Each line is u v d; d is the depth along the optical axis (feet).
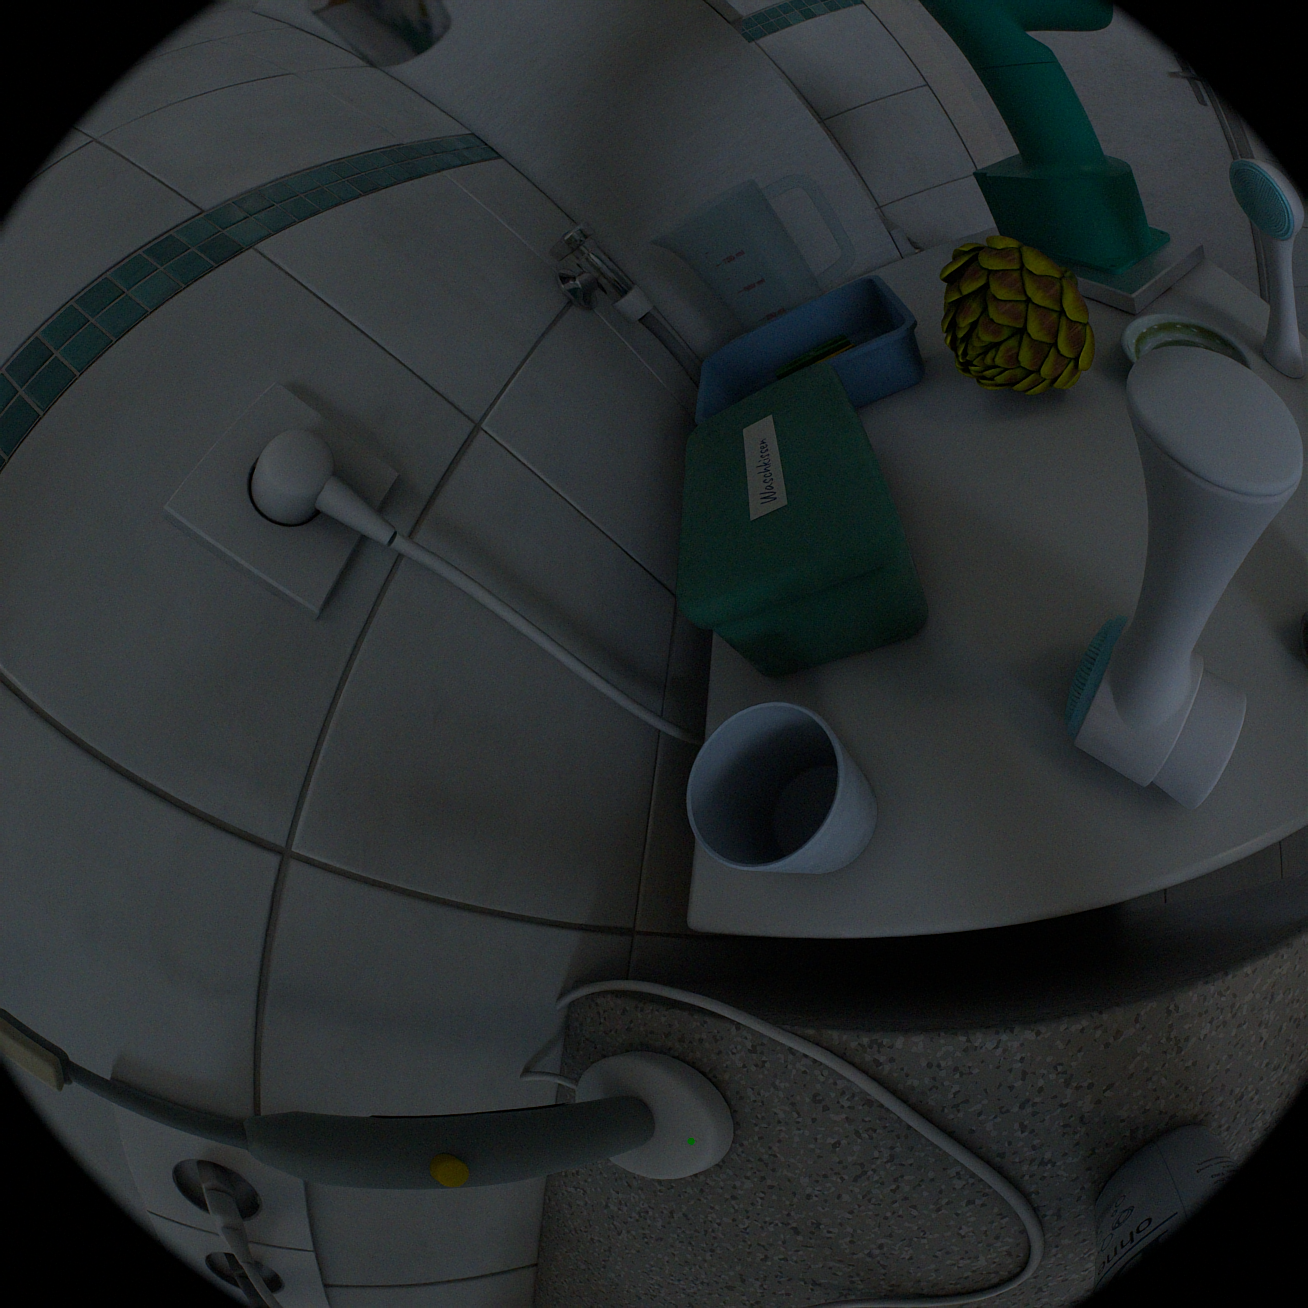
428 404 0.790
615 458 1.238
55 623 0.243
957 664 0.618
